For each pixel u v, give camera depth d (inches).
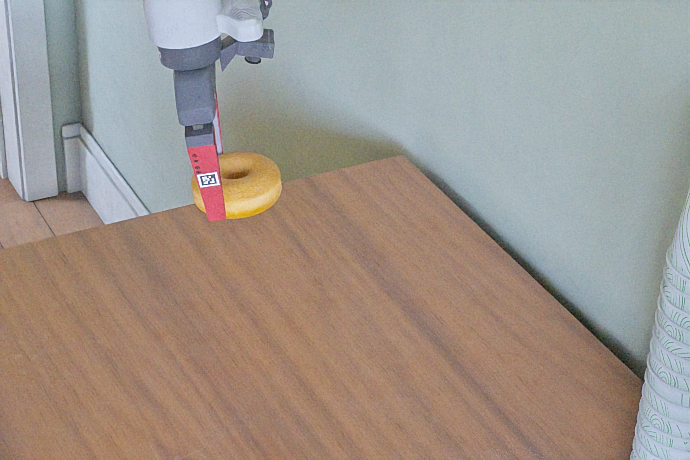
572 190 62.99
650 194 58.22
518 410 58.10
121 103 115.86
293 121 87.27
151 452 55.45
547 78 62.76
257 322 62.19
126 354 60.16
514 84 65.14
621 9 57.21
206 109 57.82
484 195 69.60
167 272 64.92
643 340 60.86
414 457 55.69
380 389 58.88
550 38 61.90
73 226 124.91
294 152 88.16
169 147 108.07
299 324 62.17
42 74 122.23
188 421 56.94
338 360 60.29
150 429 56.49
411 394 58.69
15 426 56.38
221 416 57.24
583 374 60.06
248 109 93.02
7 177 130.68
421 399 58.46
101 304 62.86
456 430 57.02
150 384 58.67
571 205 63.31
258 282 64.53
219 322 62.10
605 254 61.88
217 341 61.05
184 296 63.52
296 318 62.50
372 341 61.39
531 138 64.91
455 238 67.83
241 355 60.35
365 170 72.44
